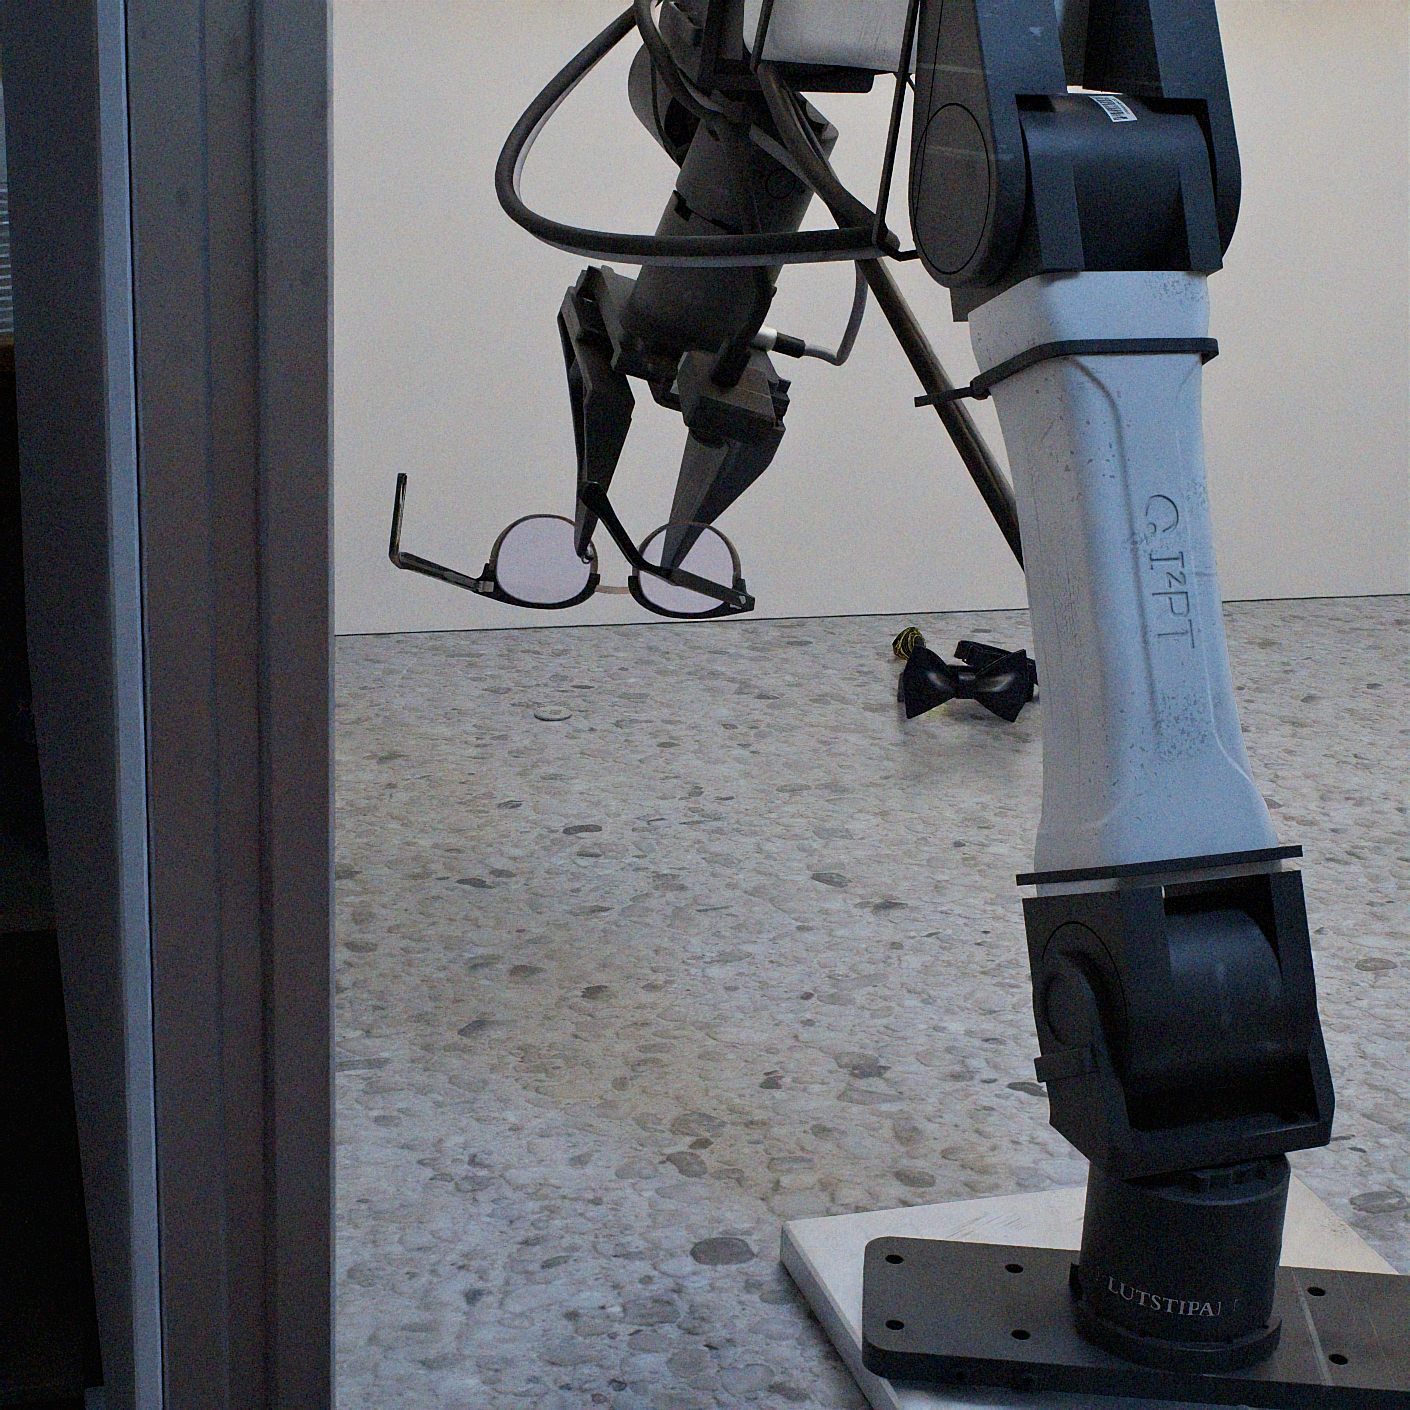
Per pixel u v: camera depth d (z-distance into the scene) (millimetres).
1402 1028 1050
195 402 479
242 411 492
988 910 1158
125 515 482
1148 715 736
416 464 1539
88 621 596
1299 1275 796
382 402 1520
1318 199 1672
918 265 1599
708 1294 816
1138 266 772
